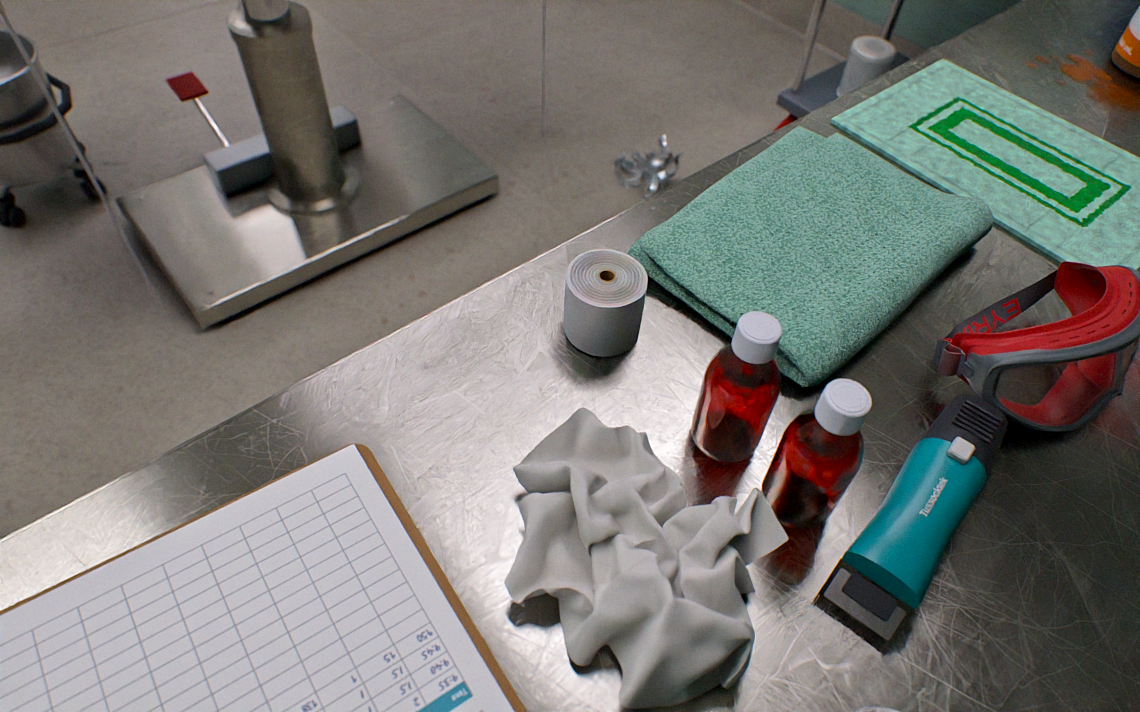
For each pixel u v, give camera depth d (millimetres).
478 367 520
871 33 2511
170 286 1767
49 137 1795
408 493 456
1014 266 621
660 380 523
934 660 411
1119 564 455
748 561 425
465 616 408
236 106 2234
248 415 484
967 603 433
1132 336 475
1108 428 520
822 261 580
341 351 1677
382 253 1880
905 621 411
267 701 373
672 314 563
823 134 724
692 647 365
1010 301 571
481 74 2424
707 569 397
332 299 1773
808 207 620
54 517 432
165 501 442
